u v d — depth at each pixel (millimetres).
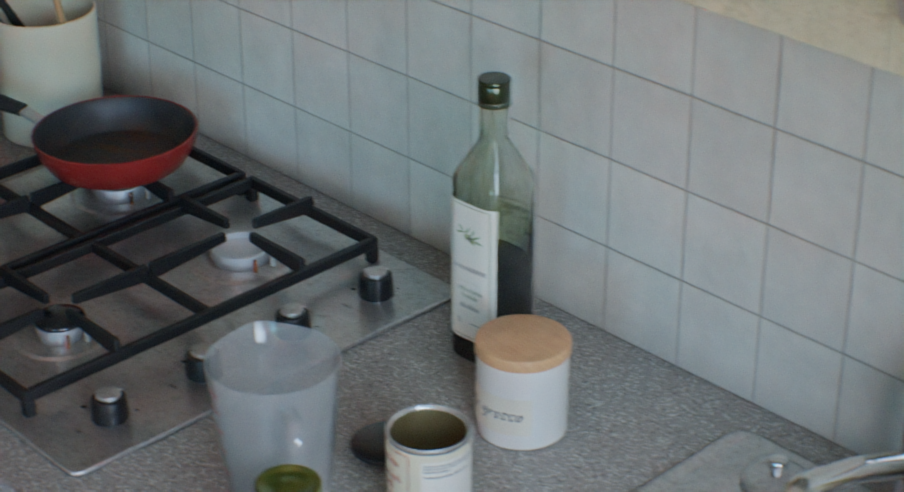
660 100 1856
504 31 1986
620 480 1787
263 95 2340
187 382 1930
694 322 1925
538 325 1843
